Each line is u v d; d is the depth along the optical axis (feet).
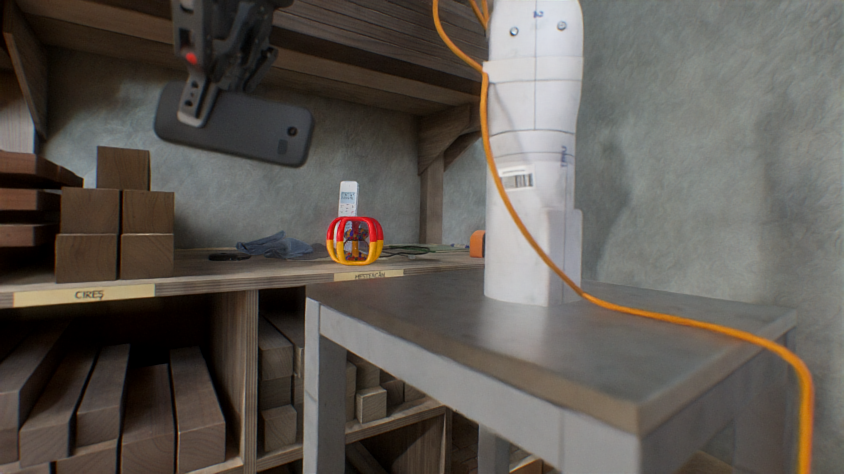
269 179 3.705
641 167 4.721
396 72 3.123
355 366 2.298
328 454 1.511
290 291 3.659
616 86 5.057
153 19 2.325
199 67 0.989
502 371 0.786
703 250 4.066
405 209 4.537
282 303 3.620
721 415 0.837
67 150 2.901
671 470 0.674
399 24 2.858
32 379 1.695
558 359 0.767
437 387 0.949
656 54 4.568
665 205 4.443
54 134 2.860
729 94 3.871
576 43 1.273
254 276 1.880
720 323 1.072
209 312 3.047
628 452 0.593
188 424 1.856
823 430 3.195
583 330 0.976
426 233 4.524
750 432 1.267
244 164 3.582
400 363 1.070
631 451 0.590
